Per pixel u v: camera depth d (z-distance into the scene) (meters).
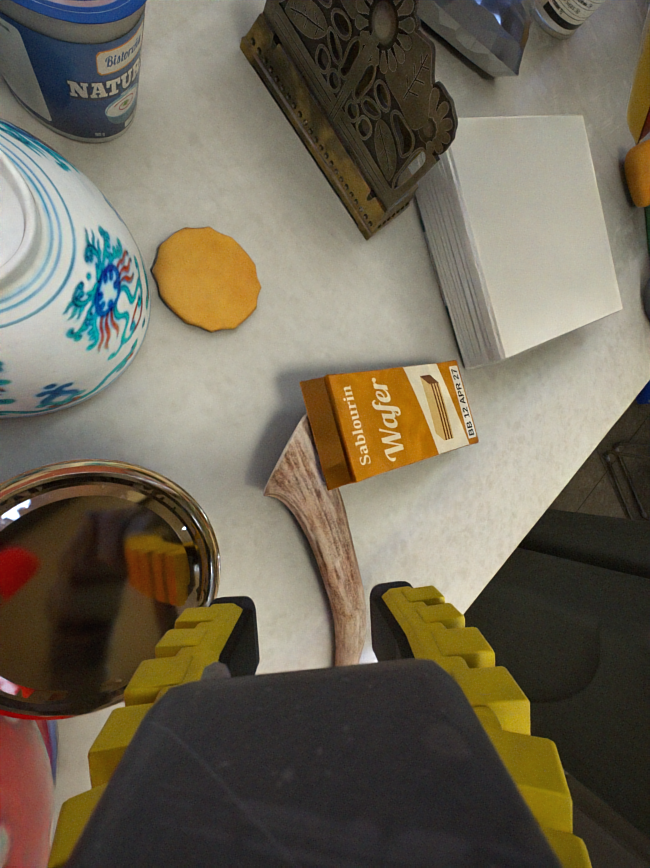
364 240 0.245
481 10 0.248
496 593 0.913
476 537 0.290
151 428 0.191
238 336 0.210
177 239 0.189
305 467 0.196
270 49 0.201
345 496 0.239
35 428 0.170
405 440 0.215
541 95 0.322
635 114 0.357
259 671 0.215
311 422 0.195
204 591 0.138
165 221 0.193
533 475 0.319
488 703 0.068
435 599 0.106
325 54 0.208
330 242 0.234
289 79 0.205
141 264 0.175
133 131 0.187
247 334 0.212
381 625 0.104
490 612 0.945
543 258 0.266
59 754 0.174
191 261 0.192
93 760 0.062
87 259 0.140
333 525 0.207
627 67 0.380
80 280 0.138
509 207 0.251
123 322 0.162
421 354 0.266
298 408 0.225
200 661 0.084
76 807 0.053
